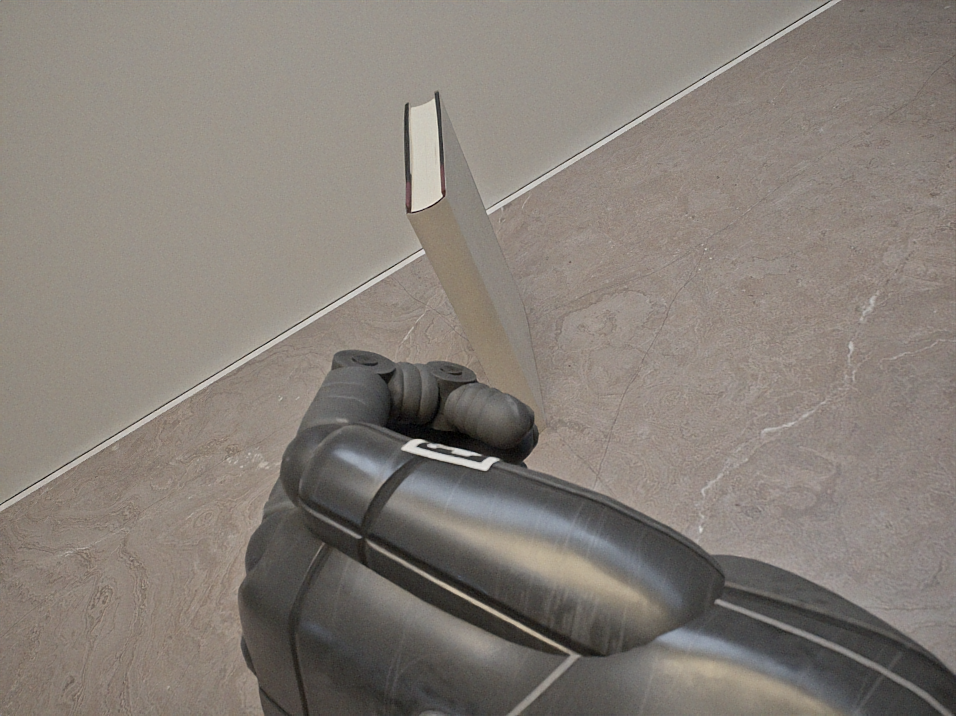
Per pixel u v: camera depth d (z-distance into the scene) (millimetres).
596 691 76
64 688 484
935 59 642
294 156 613
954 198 513
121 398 668
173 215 594
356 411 114
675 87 764
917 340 440
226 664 451
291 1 543
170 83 537
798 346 469
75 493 638
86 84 512
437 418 146
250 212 623
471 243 390
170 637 483
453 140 446
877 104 625
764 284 520
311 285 694
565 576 80
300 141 608
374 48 592
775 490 403
